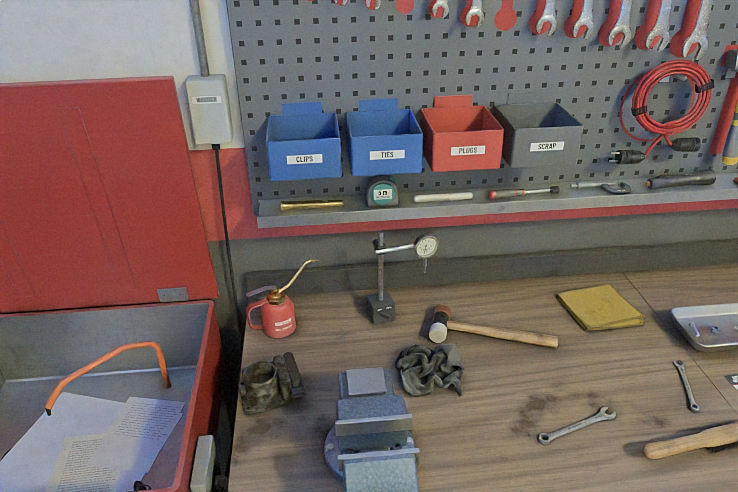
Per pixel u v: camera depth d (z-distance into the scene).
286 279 1.532
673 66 1.278
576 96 1.344
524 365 1.327
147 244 1.394
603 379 1.287
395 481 0.903
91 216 1.332
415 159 1.219
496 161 1.240
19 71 1.231
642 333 1.412
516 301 1.523
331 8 1.195
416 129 1.247
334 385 1.283
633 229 1.595
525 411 1.214
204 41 1.219
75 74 1.245
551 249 1.602
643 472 1.088
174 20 1.209
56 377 1.579
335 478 1.087
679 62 1.284
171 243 1.399
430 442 1.152
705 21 1.238
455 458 1.120
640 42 1.294
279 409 1.228
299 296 1.554
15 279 1.416
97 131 1.210
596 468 1.097
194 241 1.403
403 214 1.332
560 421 1.191
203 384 1.309
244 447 1.148
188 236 1.392
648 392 1.253
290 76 1.258
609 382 1.279
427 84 1.296
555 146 1.235
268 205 1.378
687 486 1.061
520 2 1.225
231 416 1.710
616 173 1.459
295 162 1.196
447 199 1.378
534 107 1.343
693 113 1.331
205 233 1.395
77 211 1.321
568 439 1.153
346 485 0.899
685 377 1.281
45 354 1.539
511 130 1.227
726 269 1.630
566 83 1.326
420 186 1.425
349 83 1.278
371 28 1.223
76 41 1.211
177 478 1.067
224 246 1.497
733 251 1.630
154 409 1.479
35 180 1.263
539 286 1.576
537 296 1.540
